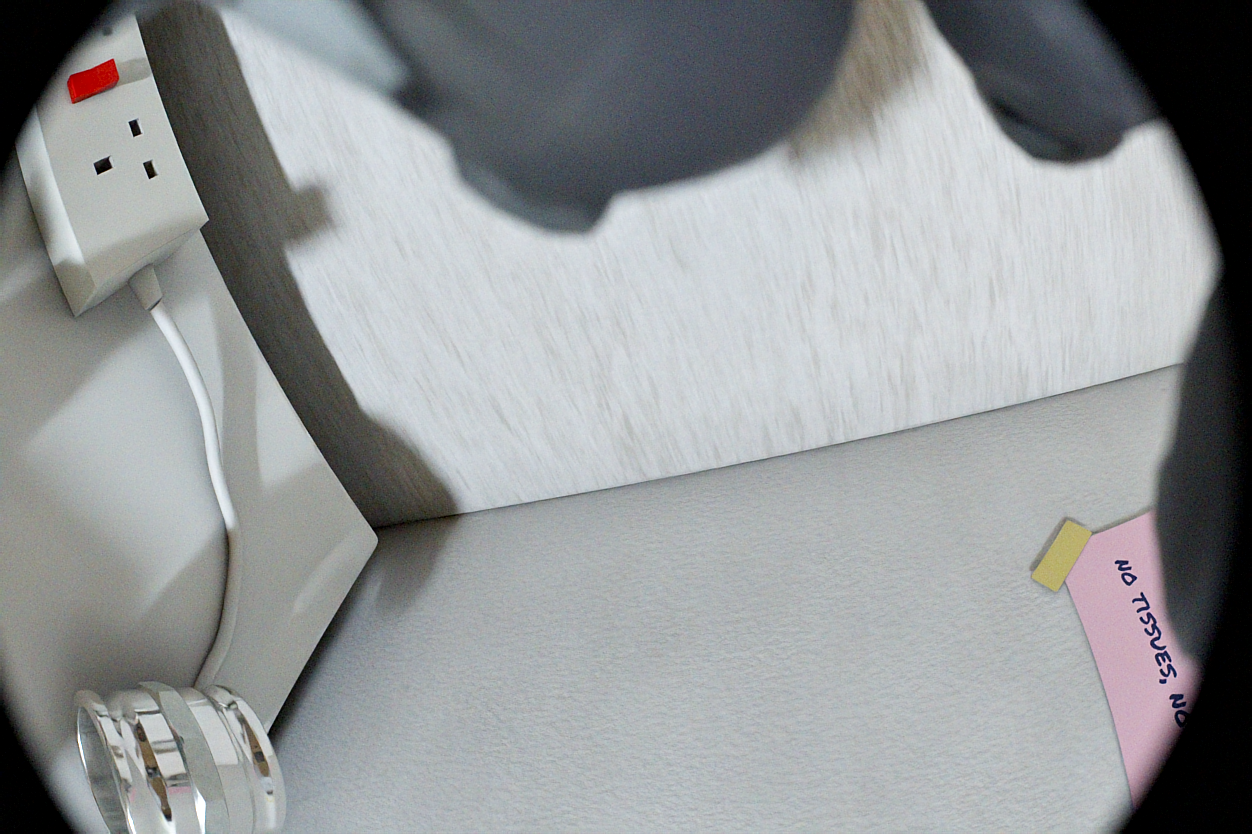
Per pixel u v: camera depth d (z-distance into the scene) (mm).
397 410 338
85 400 161
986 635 169
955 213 209
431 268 281
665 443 311
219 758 133
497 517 361
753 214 235
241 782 135
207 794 120
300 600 252
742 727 187
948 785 133
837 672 189
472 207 259
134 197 159
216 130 252
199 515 209
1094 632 141
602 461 326
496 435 332
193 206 188
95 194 141
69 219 130
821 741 169
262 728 156
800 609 220
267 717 214
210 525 213
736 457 306
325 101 237
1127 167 161
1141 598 136
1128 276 190
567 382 303
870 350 256
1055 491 199
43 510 136
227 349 236
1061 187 183
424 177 254
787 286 249
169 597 185
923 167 202
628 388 297
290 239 286
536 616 276
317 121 244
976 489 225
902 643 185
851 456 280
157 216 171
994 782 125
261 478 246
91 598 149
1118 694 117
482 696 244
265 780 145
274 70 229
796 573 236
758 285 252
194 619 194
